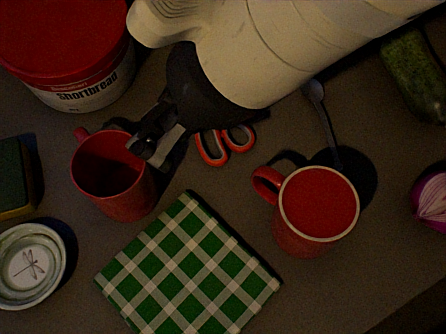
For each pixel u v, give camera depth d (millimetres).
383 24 187
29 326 482
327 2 186
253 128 566
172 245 501
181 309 475
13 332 480
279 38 216
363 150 549
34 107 590
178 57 280
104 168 529
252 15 220
